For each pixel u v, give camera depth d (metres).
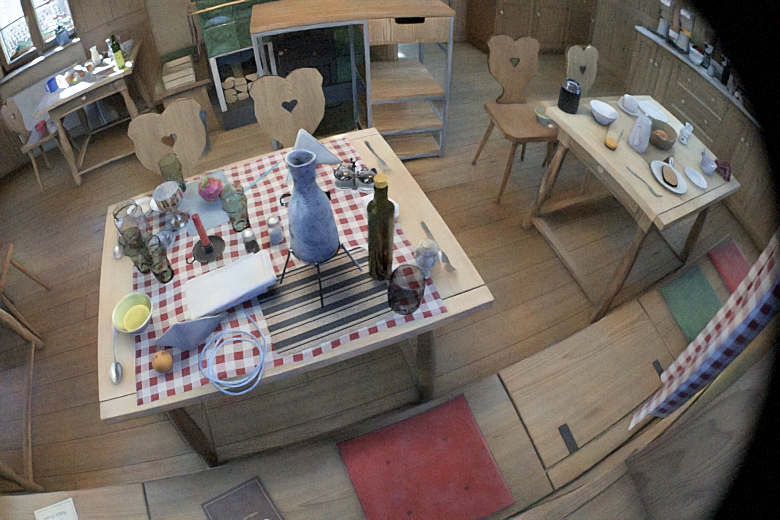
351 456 1.029
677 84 2.199
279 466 1.053
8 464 1.437
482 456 0.985
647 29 2.288
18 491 1.269
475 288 1.003
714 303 1.135
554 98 3.032
